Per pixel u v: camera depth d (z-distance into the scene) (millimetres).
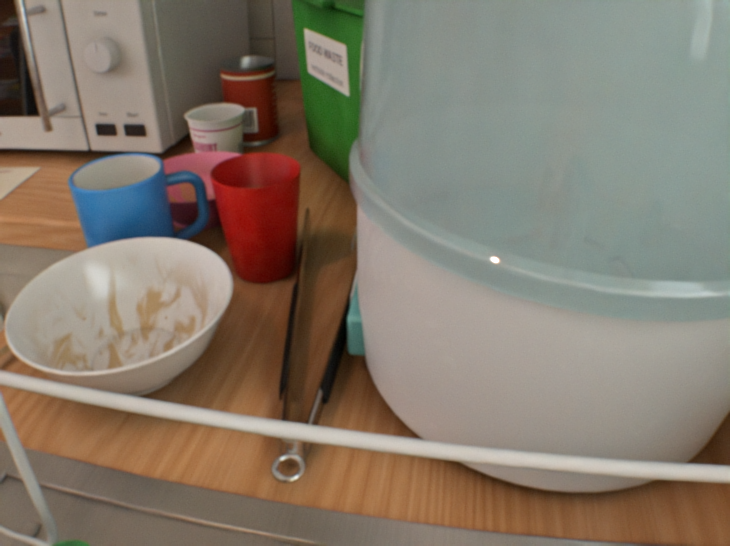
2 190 653
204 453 330
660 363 233
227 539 280
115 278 425
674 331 223
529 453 187
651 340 226
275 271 478
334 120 629
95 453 326
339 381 384
